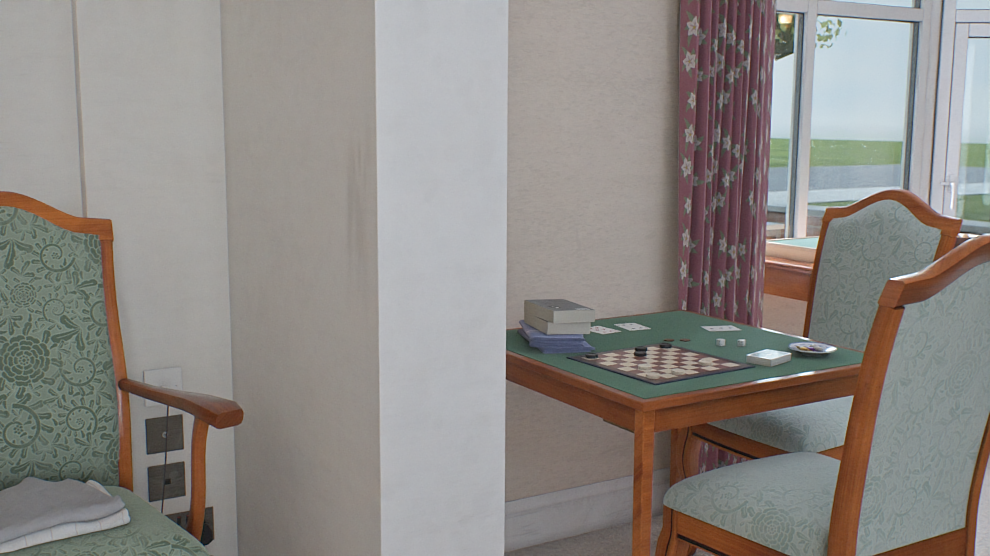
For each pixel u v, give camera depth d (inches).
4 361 84.01
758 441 107.20
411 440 73.26
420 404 73.25
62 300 86.77
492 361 75.85
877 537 77.06
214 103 96.24
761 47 127.74
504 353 76.29
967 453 80.28
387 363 71.50
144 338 95.79
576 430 125.52
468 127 72.31
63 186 92.57
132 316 94.98
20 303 85.14
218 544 102.03
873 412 72.11
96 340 87.88
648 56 123.69
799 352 99.45
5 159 89.91
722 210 127.01
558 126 118.49
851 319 118.00
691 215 126.06
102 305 88.85
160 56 93.26
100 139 91.59
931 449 77.60
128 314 94.78
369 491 74.35
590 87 120.03
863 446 72.86
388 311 71.02
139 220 94.19
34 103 90.50
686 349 99.84
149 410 96.88
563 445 124.81
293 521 88.53
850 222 121.07
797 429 104.59
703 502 86.26
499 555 78.43
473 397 75.42
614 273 125.34
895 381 72.50
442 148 71.50
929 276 68.98
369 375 72.87
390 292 70.91
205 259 97.71
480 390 75.64
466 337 74.45
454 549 76.30
